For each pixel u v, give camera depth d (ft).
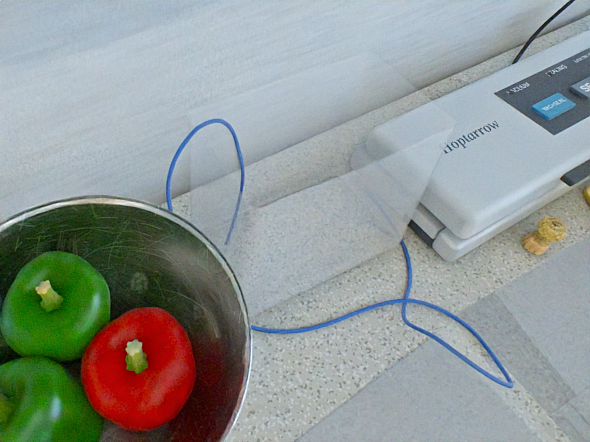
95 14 1.327
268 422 1.390
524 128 1.787
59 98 1.439
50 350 1.236
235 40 1.634
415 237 1.784
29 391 1.122
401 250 1.749
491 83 1.950
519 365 1.488
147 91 1.586
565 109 1.831
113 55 1.437
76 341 1.244
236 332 1.265
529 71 1.997
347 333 1.555
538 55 2.067
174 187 1.968
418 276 1.683
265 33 1.681
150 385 1.173
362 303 1.620
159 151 1.792
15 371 1.188
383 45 2.058
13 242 1.437
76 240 1.526
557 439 1.360
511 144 1.736
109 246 1.548
